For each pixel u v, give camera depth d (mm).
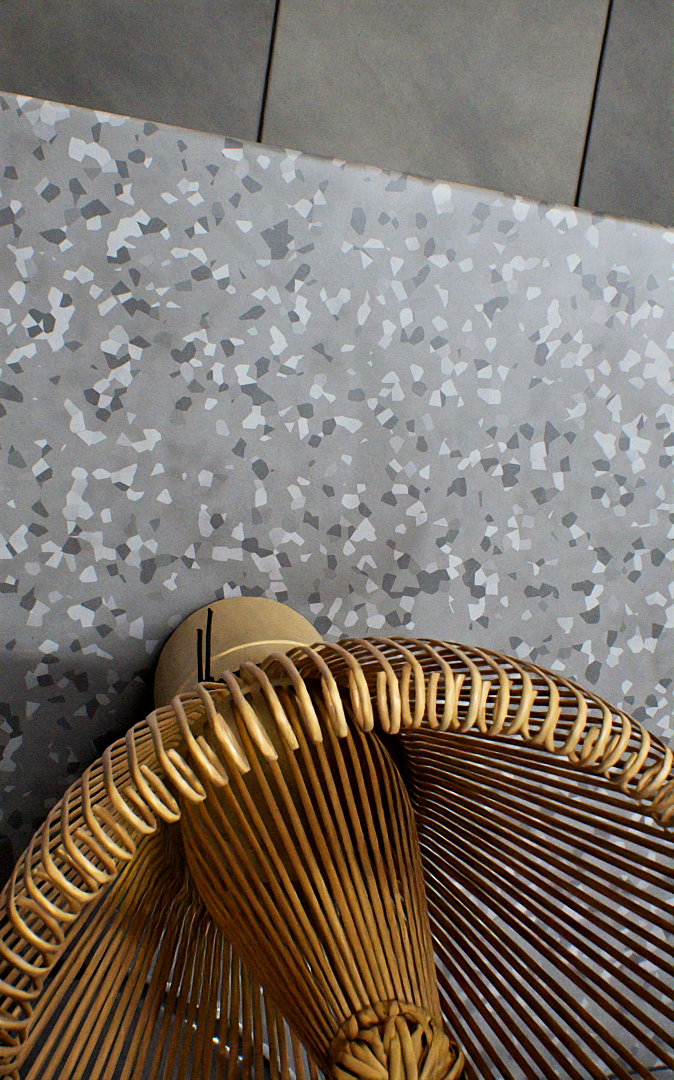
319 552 189
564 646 199
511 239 187
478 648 91
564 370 192
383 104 1050
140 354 178
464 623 195
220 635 165
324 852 106
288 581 188
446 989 128
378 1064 83
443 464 190
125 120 173
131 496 182
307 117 1039
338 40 1034
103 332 177
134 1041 116
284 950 99
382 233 182
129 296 177
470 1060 209
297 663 120
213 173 176
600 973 211
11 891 80
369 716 79
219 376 181
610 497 197
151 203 175
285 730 78
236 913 110
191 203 176
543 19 1065
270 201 179
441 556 193
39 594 181
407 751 141
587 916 116
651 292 192
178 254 177
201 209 177
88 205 174
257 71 1025
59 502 180
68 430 178
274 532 187
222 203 177
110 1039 113
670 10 1086
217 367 181
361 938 95
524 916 124
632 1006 110
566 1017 116
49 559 181
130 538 183
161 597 185
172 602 185
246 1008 130
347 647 101
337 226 181
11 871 106
